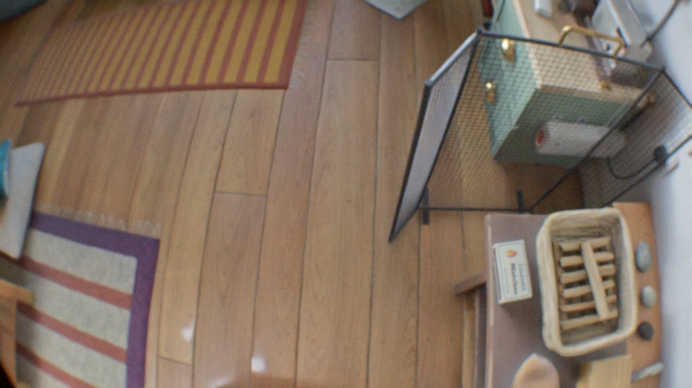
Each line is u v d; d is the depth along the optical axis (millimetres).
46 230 1141
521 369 614
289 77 1457
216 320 1058
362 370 1005
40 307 989
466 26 1602
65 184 1245
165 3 1707
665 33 739
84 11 1768
